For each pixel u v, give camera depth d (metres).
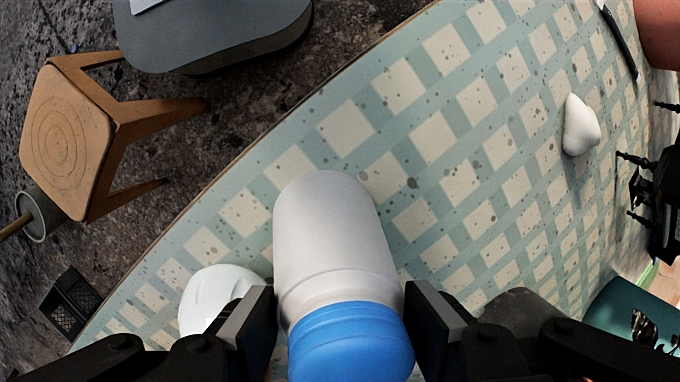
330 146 0.155
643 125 0.176
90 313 0.889
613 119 0.169
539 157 0.171
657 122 0.178
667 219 0.124
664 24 0.099
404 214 0.173
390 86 0.147
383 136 0.156
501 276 0.204
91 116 0.382
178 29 0.469
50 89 0.348
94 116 0.383
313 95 0.145
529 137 0.165
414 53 0.142
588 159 0.178
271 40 0.568
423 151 0.161
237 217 0.163
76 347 0.198
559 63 0.149
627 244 0.235
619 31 0.134
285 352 0.206
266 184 0.158
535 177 0.176
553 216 0.191
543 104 0.158
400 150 0.159
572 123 0.153
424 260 0.187
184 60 0.493
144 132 0.522
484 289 0.206
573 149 0.160
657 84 0.162
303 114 0.148
